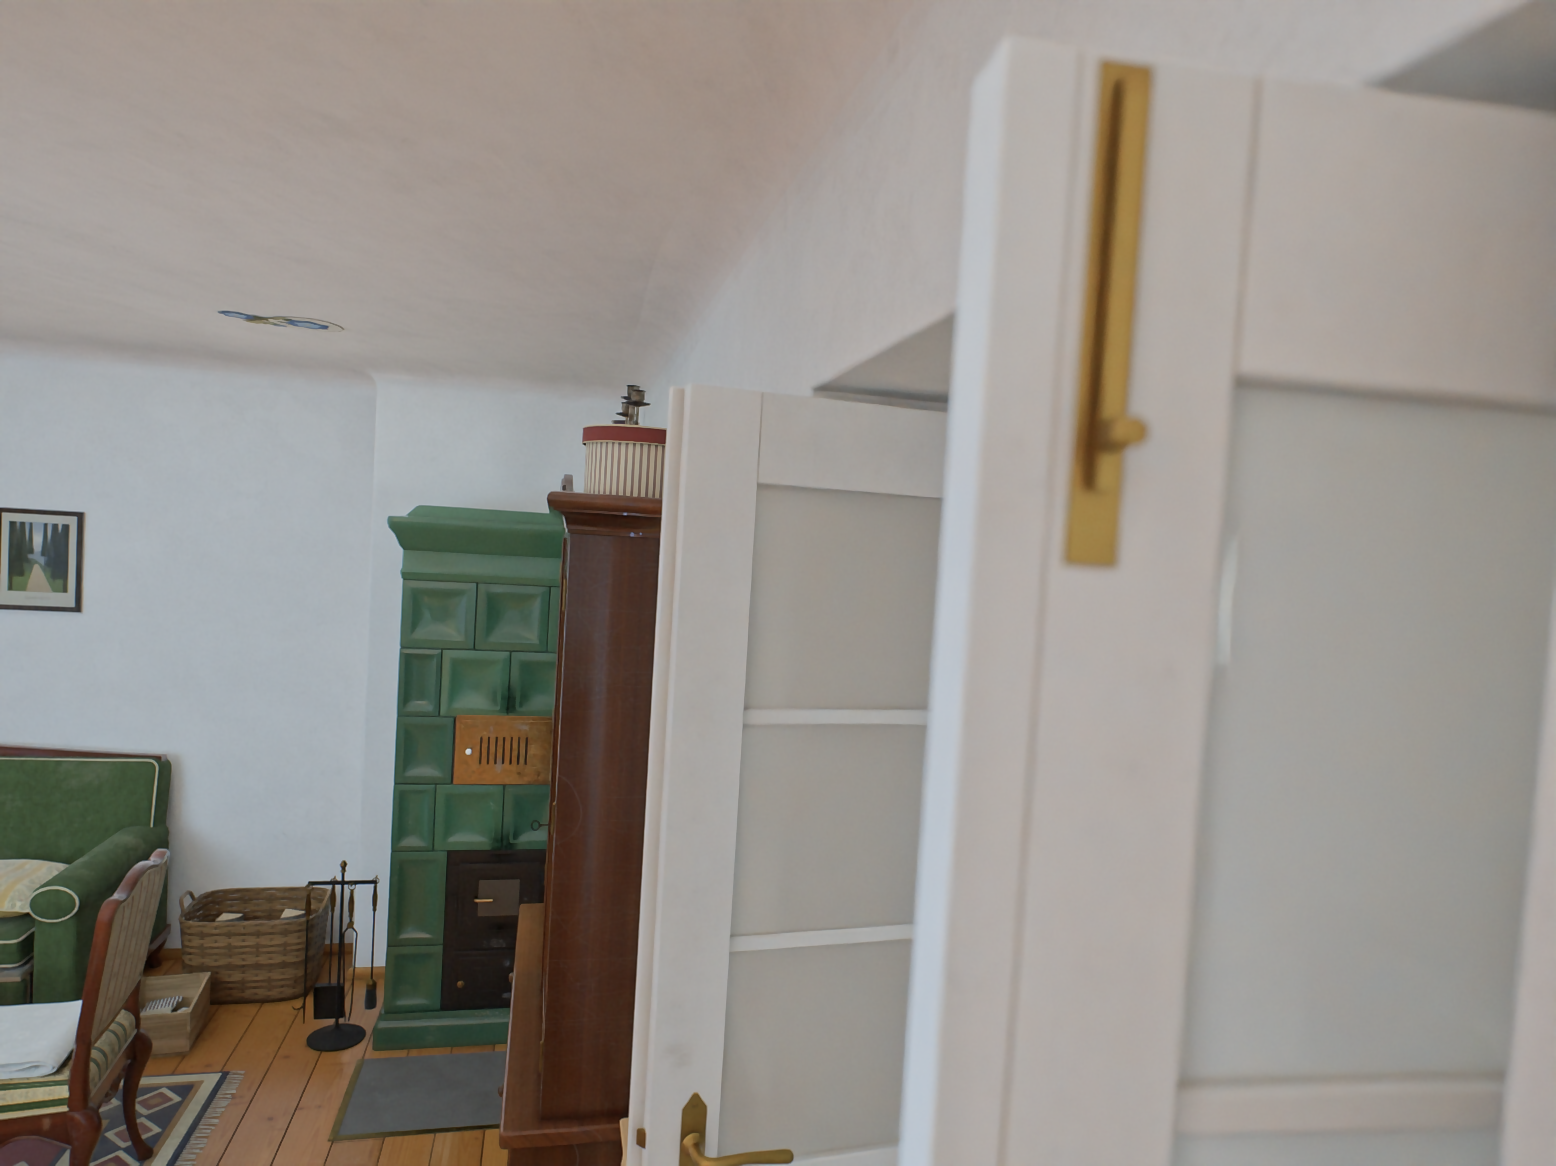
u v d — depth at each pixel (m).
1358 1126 0.433
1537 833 0.354
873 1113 1.427
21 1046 2.458
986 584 0.385
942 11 0.968
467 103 1.408
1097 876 0.398
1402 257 0.404
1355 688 0.431
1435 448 0.430
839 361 1.272
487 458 4.008
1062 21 0.730
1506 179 0.409
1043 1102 0.400
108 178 1.827
